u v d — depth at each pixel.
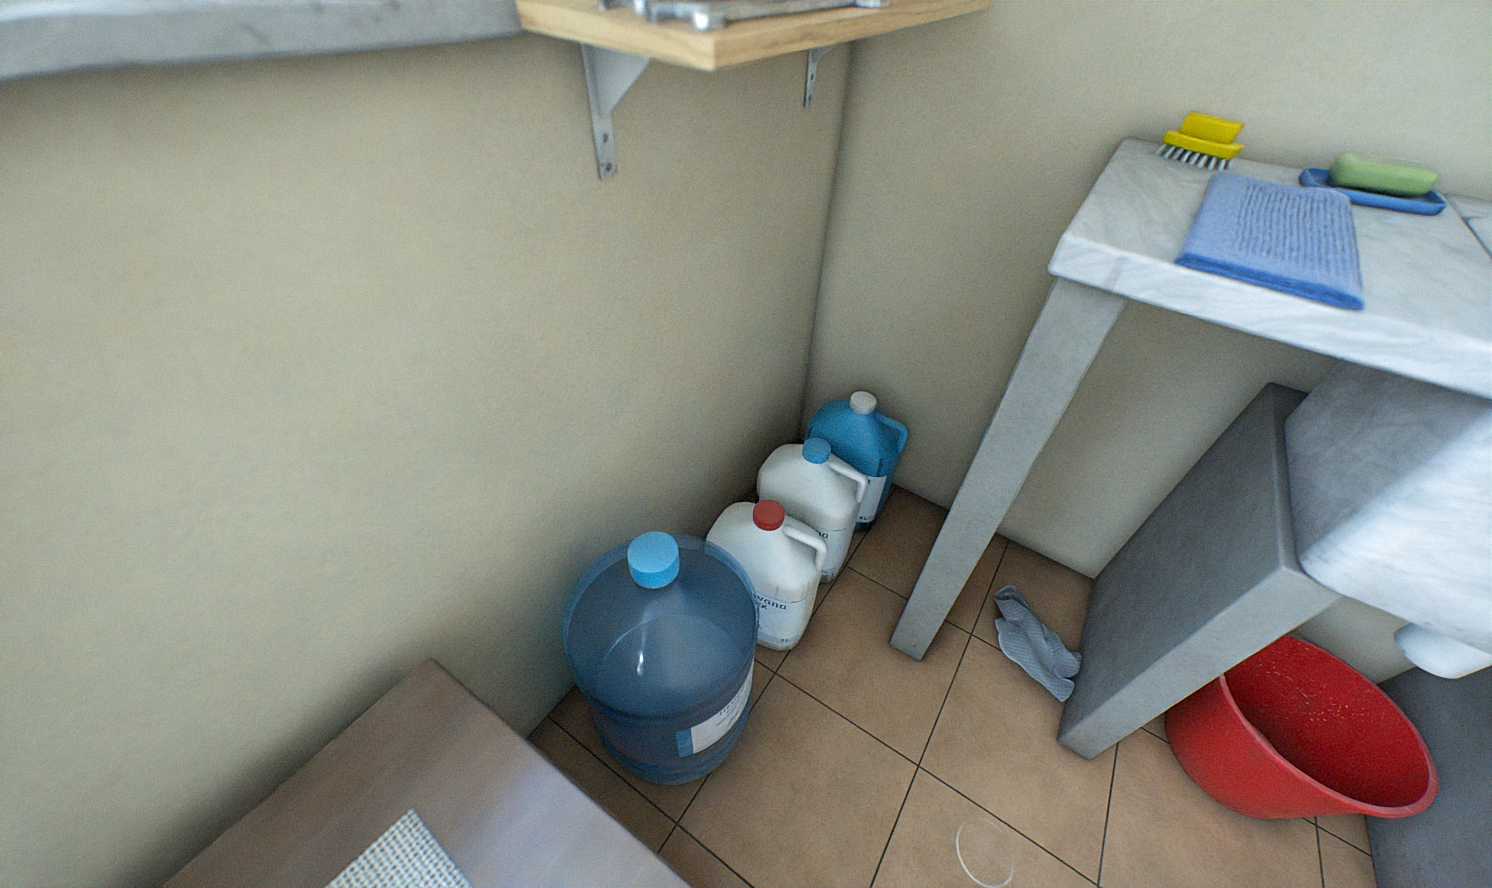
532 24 0.419
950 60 0.856
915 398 1.259
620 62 0.509
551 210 0.557
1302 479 0.672
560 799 0.503
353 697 0.602
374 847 0.471
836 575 1.239
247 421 0.412
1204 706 0.928
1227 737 0.883
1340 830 0.947
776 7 0.436
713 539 0.976
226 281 0.369
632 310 0.729
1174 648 0.749
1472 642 0.546
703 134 0.701
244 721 0.510
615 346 0.730
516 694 0.874
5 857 0.403
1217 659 0.720
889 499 1.410
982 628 1.167
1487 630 0.532
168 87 0.317
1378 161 0.624
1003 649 1.124
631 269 0.694
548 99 0.505
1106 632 1.025
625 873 0.468
